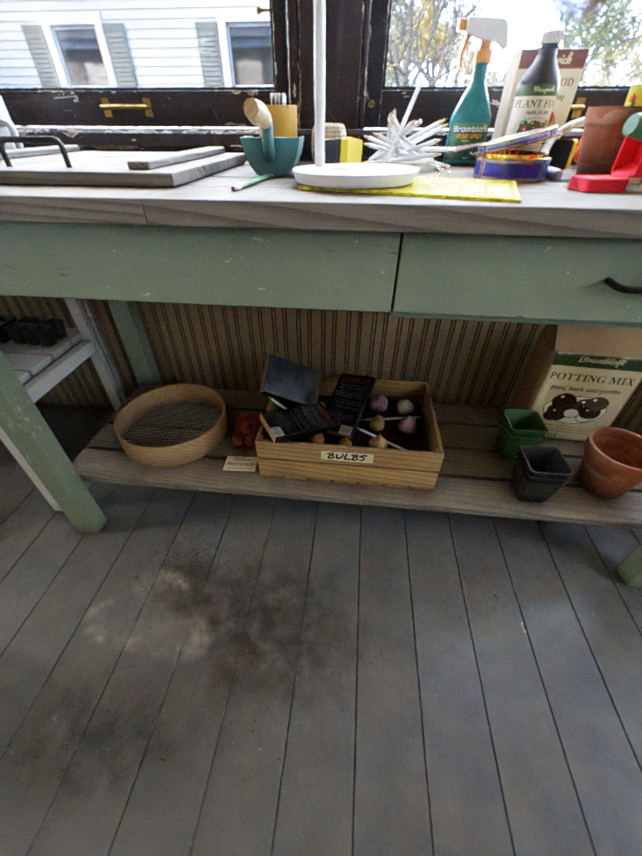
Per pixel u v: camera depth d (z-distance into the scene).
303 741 0.718
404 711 0.755
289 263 0.529
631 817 0.641
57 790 0.667
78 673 0.805
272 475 0.976
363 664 0.820
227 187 0.542
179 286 0.569
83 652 0.837
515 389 1.285
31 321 1.136
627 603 0.926
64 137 0.898
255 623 0.887
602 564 1.007
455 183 0.555
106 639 0.857
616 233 0.438
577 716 0.750
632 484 0.865
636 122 0.416
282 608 0.914
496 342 1.182
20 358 1.068
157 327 1.281
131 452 0.999
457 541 1.061
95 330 1.149
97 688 0.784
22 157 0.704
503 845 0.616
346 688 0.786
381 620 0.893
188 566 0.999
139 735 0.725
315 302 0.562
